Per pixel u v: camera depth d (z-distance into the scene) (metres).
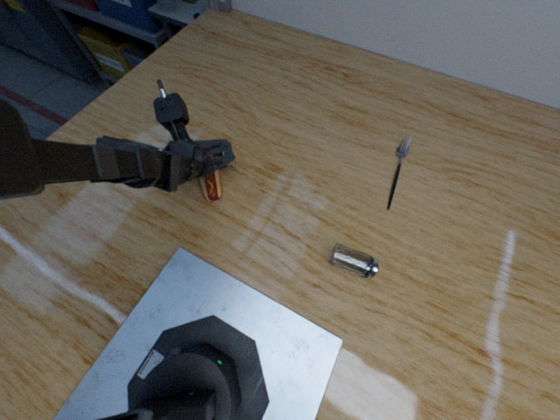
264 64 0.708
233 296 0.410
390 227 0.484
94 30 1.707
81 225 0.481
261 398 0.341
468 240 0.473
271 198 0.511
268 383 0.357
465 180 0.535
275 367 0.365
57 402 0.357
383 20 0.661
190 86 0.663
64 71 2.090
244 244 0.466
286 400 0.348
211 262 0.450
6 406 0.355
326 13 0.713
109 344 0.377
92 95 1.961
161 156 0.249
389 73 0.694
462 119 0.616
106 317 0.408
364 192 0.519
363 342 0.395
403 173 0.542
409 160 0.558
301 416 0.340
